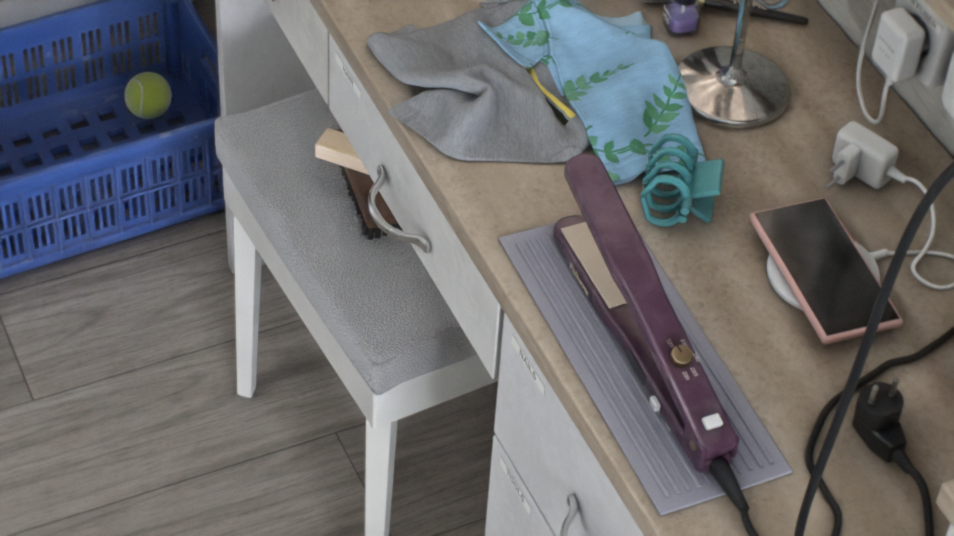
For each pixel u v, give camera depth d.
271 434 2.596
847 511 1.593
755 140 1.881
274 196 2.230
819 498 1.601
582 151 1.861
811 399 1.671
